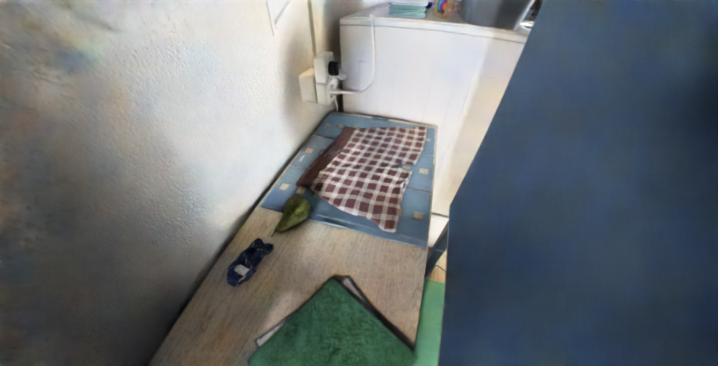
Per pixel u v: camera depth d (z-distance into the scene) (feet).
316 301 1.190
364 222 1.556
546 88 0.760
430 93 2.286
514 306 0.697
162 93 0.859
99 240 0.737
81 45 0.578
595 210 0.458
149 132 0.850
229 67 1.173
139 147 0.824
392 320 1.133
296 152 2.207
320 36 2.067
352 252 1.413
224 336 1.078
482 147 1.456
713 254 0.271
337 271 1.329
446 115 2.412
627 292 0.346
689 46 0.346
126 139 0.766
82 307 0.712
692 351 0.272
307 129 2.317
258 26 1.282
